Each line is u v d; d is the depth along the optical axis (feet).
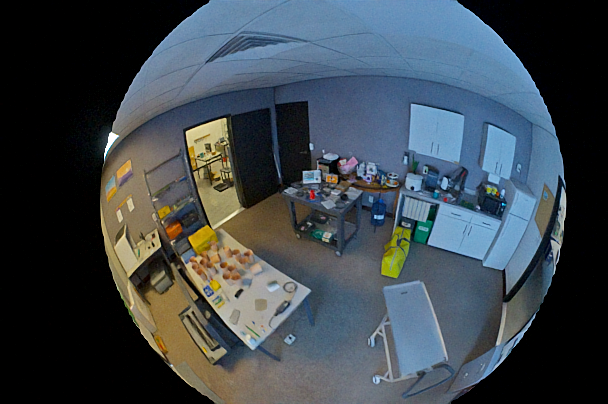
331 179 9.525
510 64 0.774
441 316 5.486
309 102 11.102
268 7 1.056
